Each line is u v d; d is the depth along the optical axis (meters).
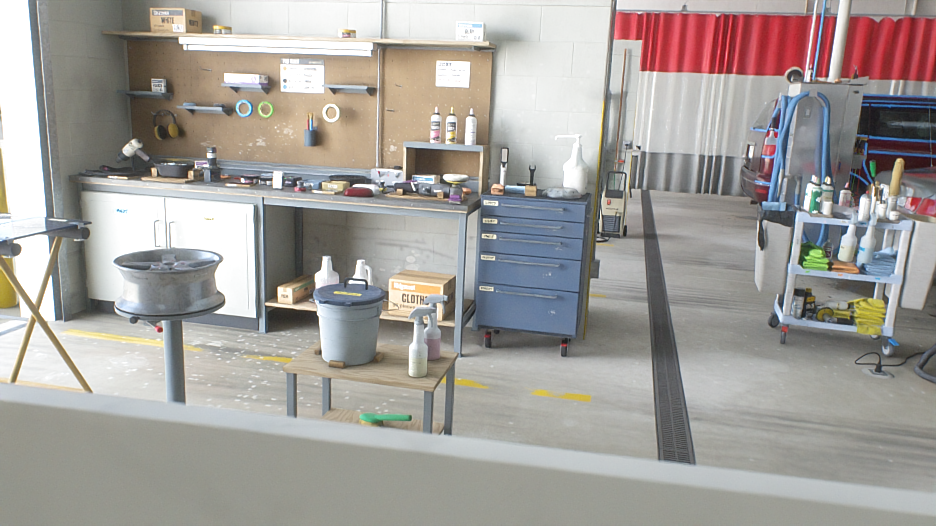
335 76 4.628
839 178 7.597
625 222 8.684
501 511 0.137
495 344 4.490
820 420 3.593
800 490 0.132
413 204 4.065
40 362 3.884
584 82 4.322
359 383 3.795
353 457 0.141
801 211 4.834
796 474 3.048
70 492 0.152
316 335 4.508
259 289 4.445
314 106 4.701
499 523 0.137
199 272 2.852
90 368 3.834
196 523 0.148
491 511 0.137
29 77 4.240
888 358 4.556
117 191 4.534
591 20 4.241
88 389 3.474
